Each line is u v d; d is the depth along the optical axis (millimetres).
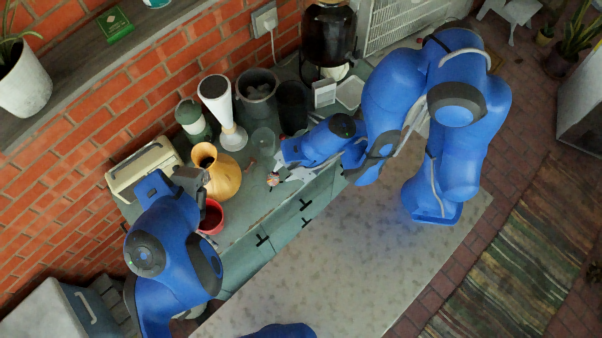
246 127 1327
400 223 1190
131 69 961
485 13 2575
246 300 1102
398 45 1495
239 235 1169
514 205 2068
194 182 671
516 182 2125
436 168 906
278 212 1302
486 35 2613
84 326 1191
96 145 1066
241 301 1101
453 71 588
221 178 1124
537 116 2314
